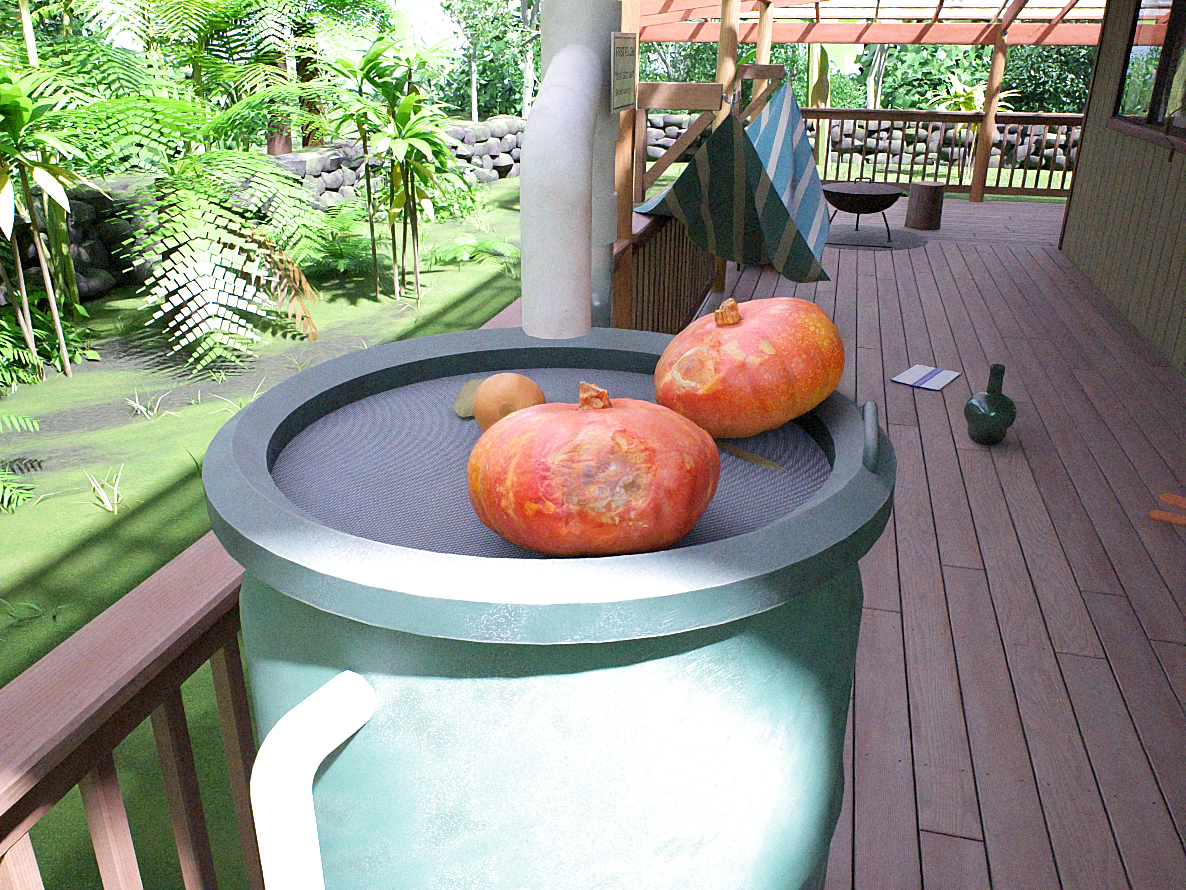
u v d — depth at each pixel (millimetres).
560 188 850
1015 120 10488
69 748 1048
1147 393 4939
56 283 6570
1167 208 5749
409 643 677
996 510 3689
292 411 913
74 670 1139
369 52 6356
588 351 1111
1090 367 5330
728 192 4045
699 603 627
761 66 6277
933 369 5252
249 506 704
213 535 1450
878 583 3184
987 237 8876
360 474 844
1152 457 4174
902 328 6029
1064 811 2245
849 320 6192
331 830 764
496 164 12567
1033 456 4174
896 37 10449
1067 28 10031
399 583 621
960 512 3671
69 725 1051
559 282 881
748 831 755
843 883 2048
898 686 2676
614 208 1258
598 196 1234
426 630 623
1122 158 6795
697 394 848
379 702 689
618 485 625
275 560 664
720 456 886
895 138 14680
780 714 727
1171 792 2304
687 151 14847
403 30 6587
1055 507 3717
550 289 884
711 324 910
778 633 722
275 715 775
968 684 2686
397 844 726
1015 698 2654
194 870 1398
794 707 738
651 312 4520
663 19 10322
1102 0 9589
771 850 785
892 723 2531
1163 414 4661
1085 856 2121
